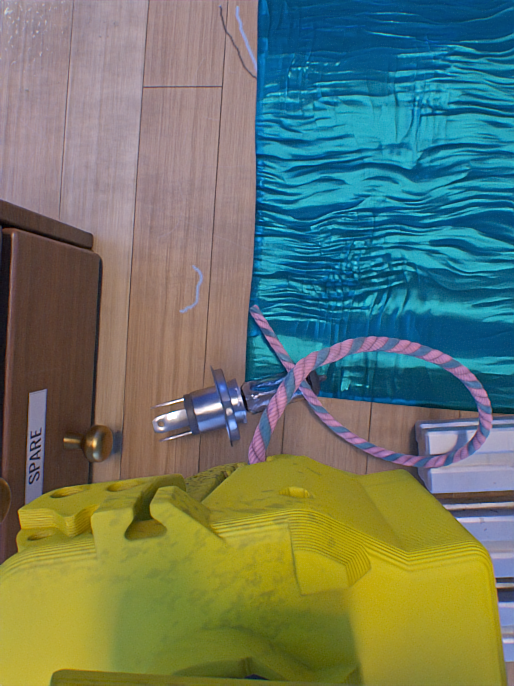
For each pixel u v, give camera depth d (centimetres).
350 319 27.0
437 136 26.2
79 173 29.0
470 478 23.4
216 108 27.8
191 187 28.1
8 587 5.9
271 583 5.9
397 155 26.5
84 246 28.0
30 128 29.4
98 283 29.0
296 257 27.4
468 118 25.9
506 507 25.0
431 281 26.4
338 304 27.1
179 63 28.1
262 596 5.9
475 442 21.4
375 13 26.5
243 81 27.6
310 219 27.2
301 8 27.0
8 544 21.2
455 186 26.1
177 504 5.9
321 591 5.5
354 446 27.2
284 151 27.3
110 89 28.7
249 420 28.0
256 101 27.5
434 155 26.2
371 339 17.1
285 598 5.9
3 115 29.6
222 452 28.3
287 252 27.4
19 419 21.5
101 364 29.1
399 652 5.9
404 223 26.5
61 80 29.1
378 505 7.6
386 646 5.9
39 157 29.4
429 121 26.2
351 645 5.9
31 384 22.2
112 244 28.9
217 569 5.9
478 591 5.9
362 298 26.9
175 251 28.4
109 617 5.9
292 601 5.9
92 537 6.1
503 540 23.4
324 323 27.2
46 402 23.6
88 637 5.9
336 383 27.2
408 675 5.9
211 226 28.0
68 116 29.1
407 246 26.5
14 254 20.5
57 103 29.1
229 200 27.9
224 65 27.7
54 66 29.1
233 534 5.9
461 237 26.1
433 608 5.9
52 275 23.4
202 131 28.0
